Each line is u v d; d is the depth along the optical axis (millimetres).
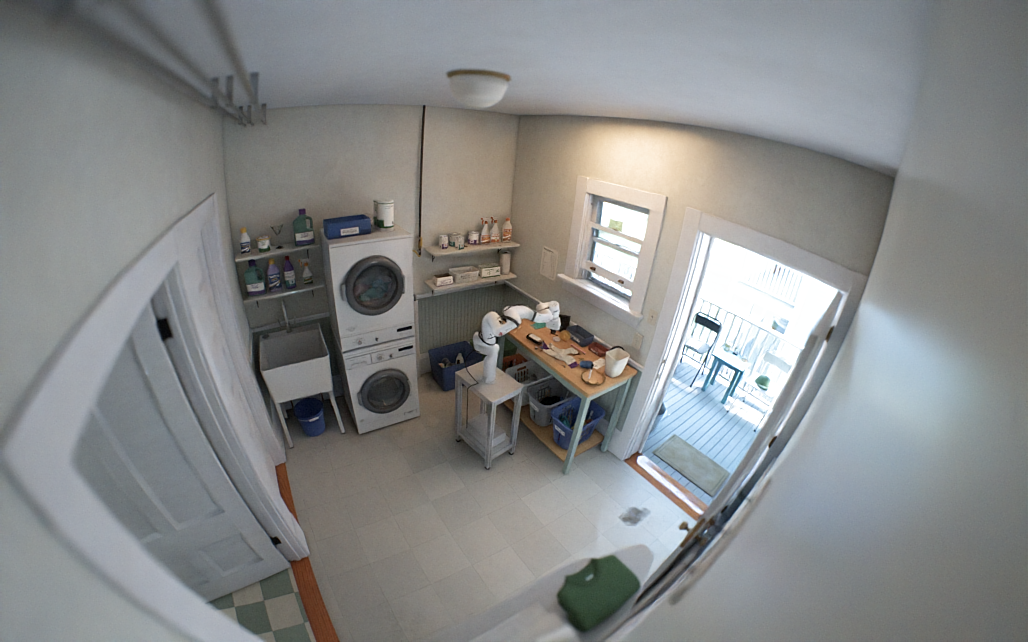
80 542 172
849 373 433
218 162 1765
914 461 66
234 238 2251
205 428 1212
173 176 899
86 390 308
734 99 971
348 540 2058
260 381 2537
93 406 743
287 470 2476
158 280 725
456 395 2825
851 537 83
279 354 2743
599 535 2298
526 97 1946
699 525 1284
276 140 2132
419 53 984
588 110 2200
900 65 243
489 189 3392
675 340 2438
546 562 2094
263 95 1428
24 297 177
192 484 1169
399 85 1627
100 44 239
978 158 55
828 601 63
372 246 2354
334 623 1503
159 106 666
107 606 164
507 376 2740
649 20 533
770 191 1589
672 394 3891
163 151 769
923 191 206
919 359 107
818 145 1152
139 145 571
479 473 2769
